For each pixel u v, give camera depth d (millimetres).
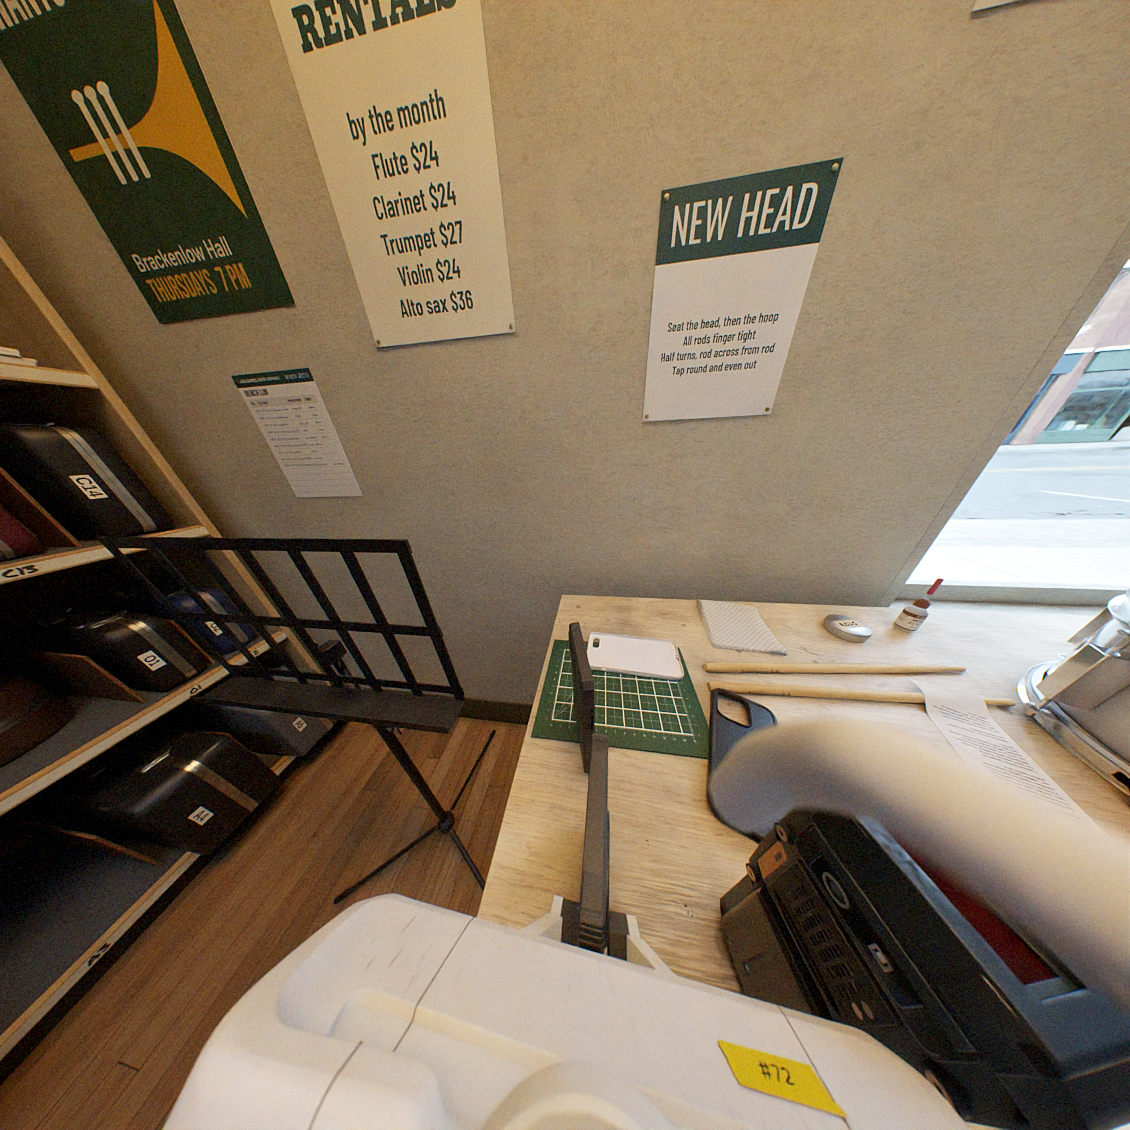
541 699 364
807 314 392
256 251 445
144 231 454
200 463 667
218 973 562
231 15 336
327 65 343
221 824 669
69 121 401
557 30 309
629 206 366
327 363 515
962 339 383
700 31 297
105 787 585
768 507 530
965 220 333
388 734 489
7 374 452
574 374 468
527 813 255
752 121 320
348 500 659
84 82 380
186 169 409
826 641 446
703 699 357
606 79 320
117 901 600
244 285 471
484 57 323
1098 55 273
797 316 393
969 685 360
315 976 69
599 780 146
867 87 299
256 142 386
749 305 395
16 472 512
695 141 333
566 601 593
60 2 348
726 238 366
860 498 499
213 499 717
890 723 318
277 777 786
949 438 439
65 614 570
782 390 439
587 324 433
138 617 610
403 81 340
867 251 356
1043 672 347
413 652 921
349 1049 52
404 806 812
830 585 591
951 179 320
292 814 806
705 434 484
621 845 232
